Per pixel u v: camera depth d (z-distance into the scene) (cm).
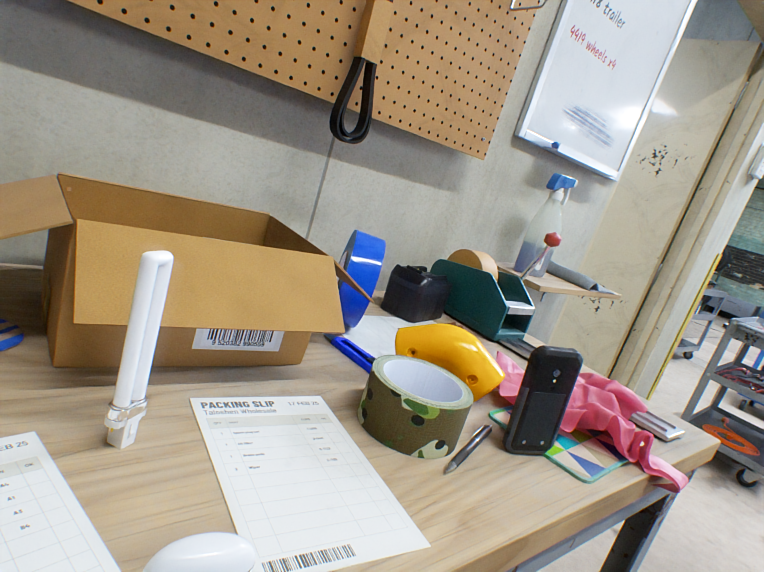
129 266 43.8
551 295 160.8
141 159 73.0
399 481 46.0
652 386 259.8
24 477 33.9
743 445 322.5
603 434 69.6
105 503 34.0
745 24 233.7
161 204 63.9
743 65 214.6
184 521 34.5
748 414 446.9
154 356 51.2
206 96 75.1
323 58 78.2
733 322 297.7
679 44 233.4
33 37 60.9
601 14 120.9
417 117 93.8
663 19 137.4
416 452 50.4
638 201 242.2
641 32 133.6
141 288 35.3
